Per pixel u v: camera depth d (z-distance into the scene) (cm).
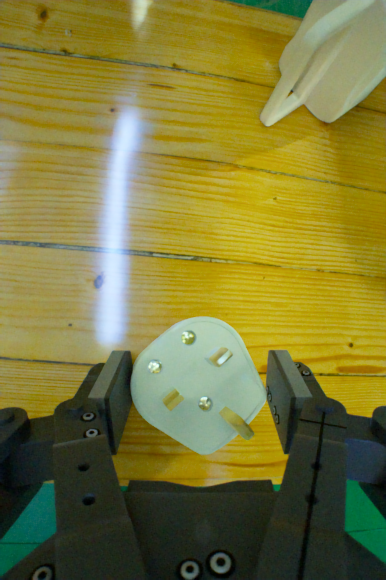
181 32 17.4
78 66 16.3
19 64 15.8
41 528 13.9
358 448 8.9
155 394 13.2
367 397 16.9
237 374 13.8
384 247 18.0
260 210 17.0
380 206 18.2
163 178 16.3
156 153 16.4
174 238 16.1
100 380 11.3
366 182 18.2
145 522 6.2
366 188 18.2
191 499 6.7
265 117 16.6
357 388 16.8
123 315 15.4
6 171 15.1
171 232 16.1
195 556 5.5
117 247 15.6
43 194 15.3
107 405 10.4
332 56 14.2
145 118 16.5
